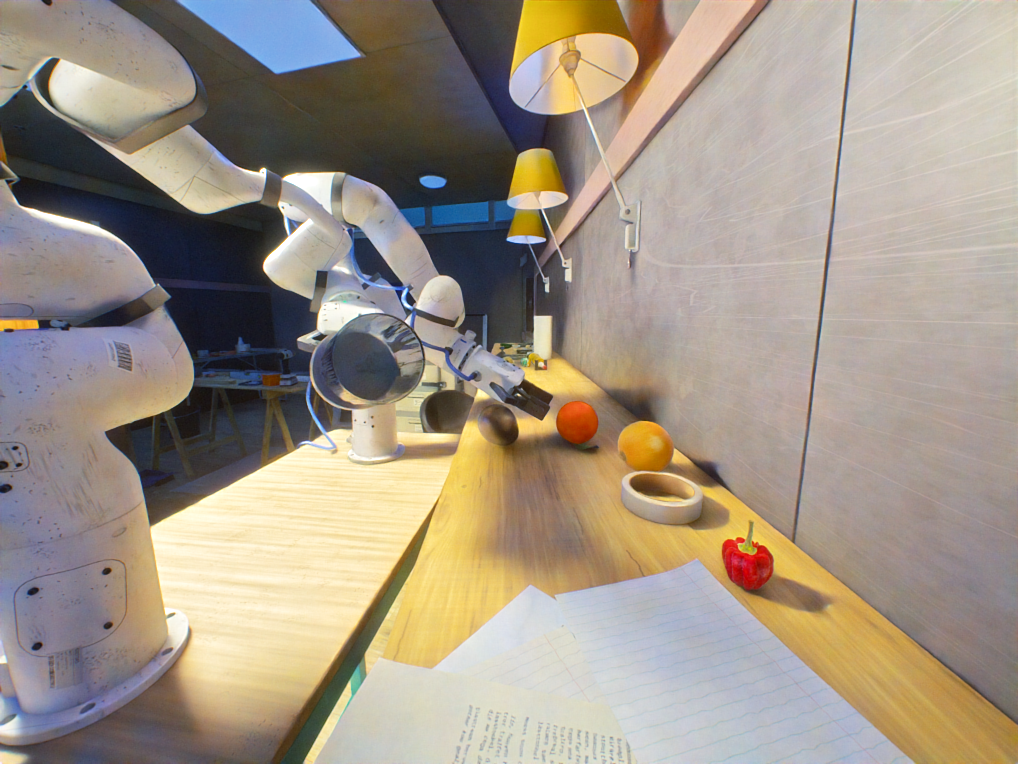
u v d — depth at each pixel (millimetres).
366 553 500
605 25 673
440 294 663
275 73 2203
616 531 416
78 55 306
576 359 1617
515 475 562
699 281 583
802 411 381
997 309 226
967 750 203
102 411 299
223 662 343
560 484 531
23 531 267
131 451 1731
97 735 281
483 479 550
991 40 226
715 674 249
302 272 585
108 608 303
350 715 224
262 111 2639
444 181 3976
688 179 613
